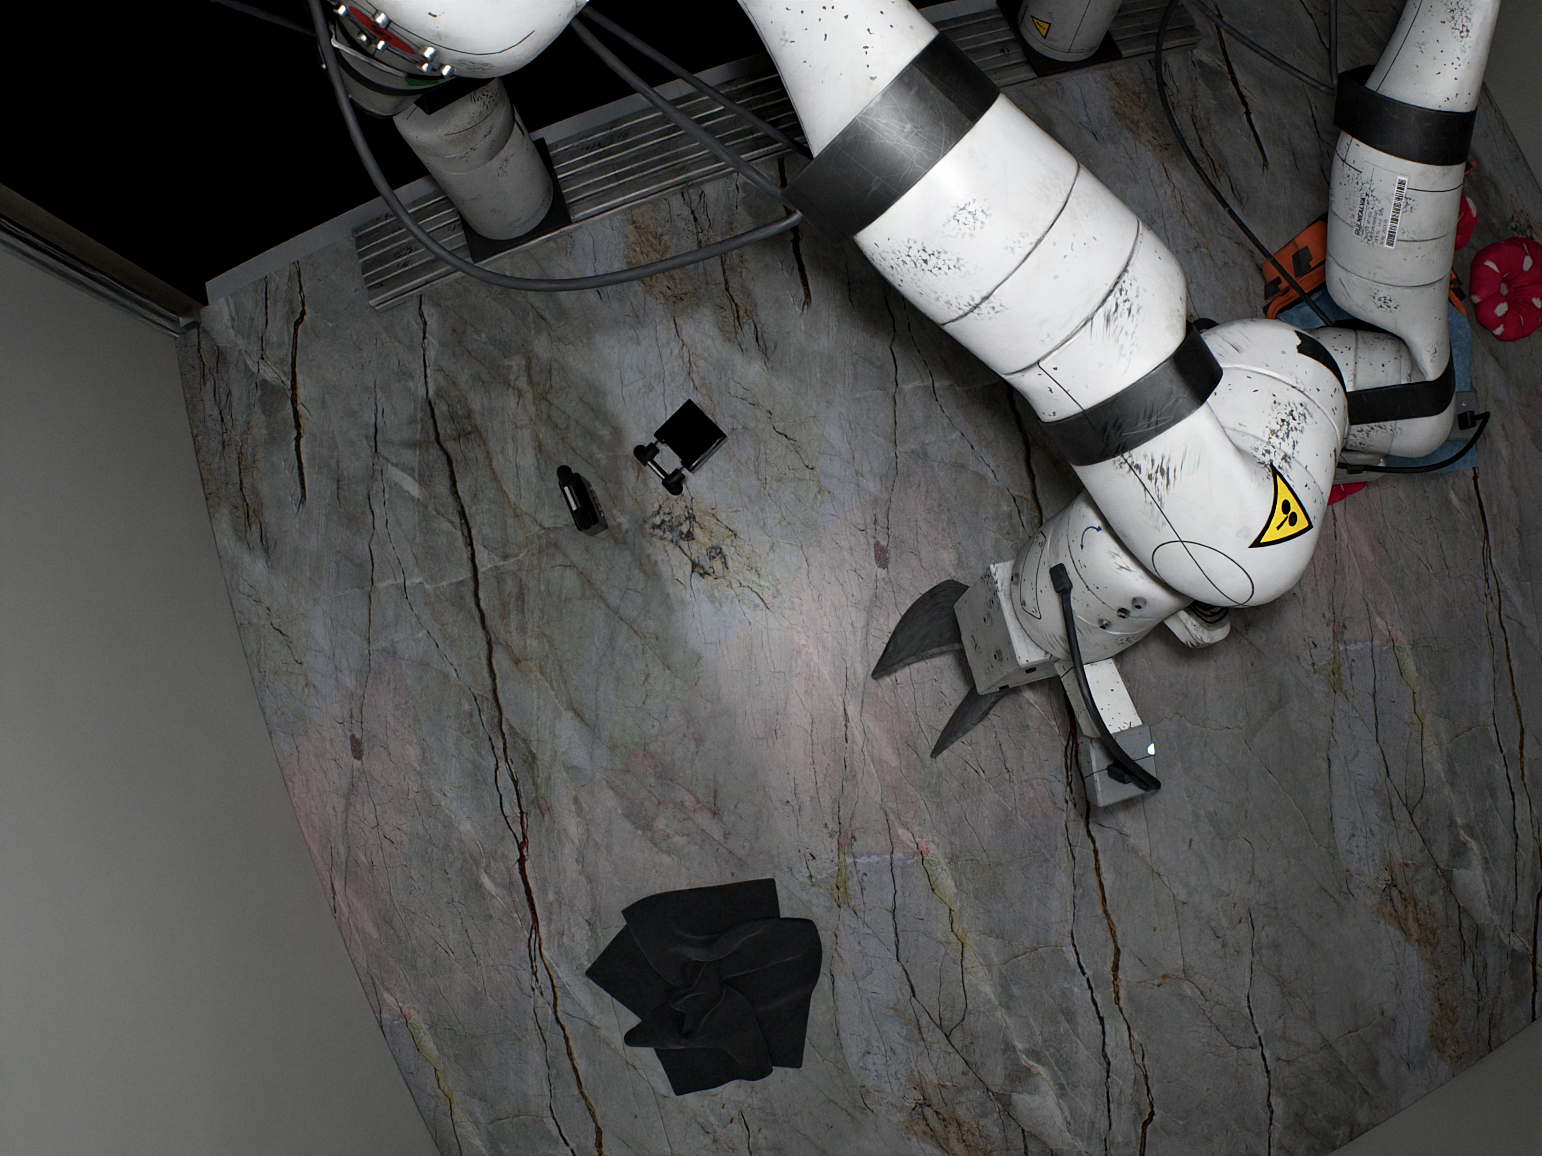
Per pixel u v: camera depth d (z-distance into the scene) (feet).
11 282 2.031
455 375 2.907
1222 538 0.928
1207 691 2.798
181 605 2.551
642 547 2.854
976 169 0.815
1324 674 2.796
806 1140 2.694
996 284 0.863
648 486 2.869
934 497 2.857
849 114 0.825
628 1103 2.710
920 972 2.739
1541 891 2.712
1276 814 2.761
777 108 2.866
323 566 2.861
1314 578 2.822
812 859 2.772
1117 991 2.723
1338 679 2.794
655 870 2.774
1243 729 2.786
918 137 0.805
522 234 2.817
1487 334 2.887
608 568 2.850
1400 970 2.704
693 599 2.840
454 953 2.756
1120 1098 2.690
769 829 2.781
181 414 2.866
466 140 2.215
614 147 2.861
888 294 2.911
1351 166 1.251
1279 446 0.924
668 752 2.804
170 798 2.178
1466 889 2.722
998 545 2.843
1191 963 2.726
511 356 2.909
